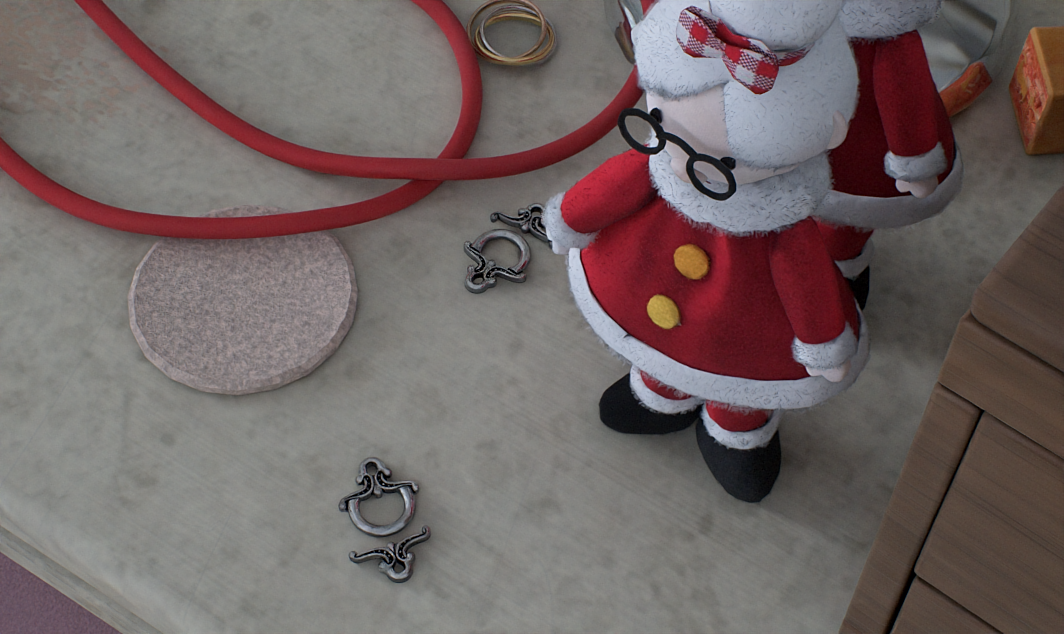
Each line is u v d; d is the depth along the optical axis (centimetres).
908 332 42.7
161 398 41.3
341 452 40.6
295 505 39.8
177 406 41.2
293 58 47.5
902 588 34.7
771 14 28.3
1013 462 29.3
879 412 41.4
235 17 48.4
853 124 36.9
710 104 30.0
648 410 39.9
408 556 38.8
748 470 39.2
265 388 41.3
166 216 43.2
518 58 46.9
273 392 41.5
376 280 43.4
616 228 35.5
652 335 35.5
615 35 47.6
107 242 43.9
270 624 38.1
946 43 46.3
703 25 28.7
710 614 38.4
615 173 33.7
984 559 31.9
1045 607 31.6
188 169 45.3
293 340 41.9
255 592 38.5
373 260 43.7
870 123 36.9
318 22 48.3
